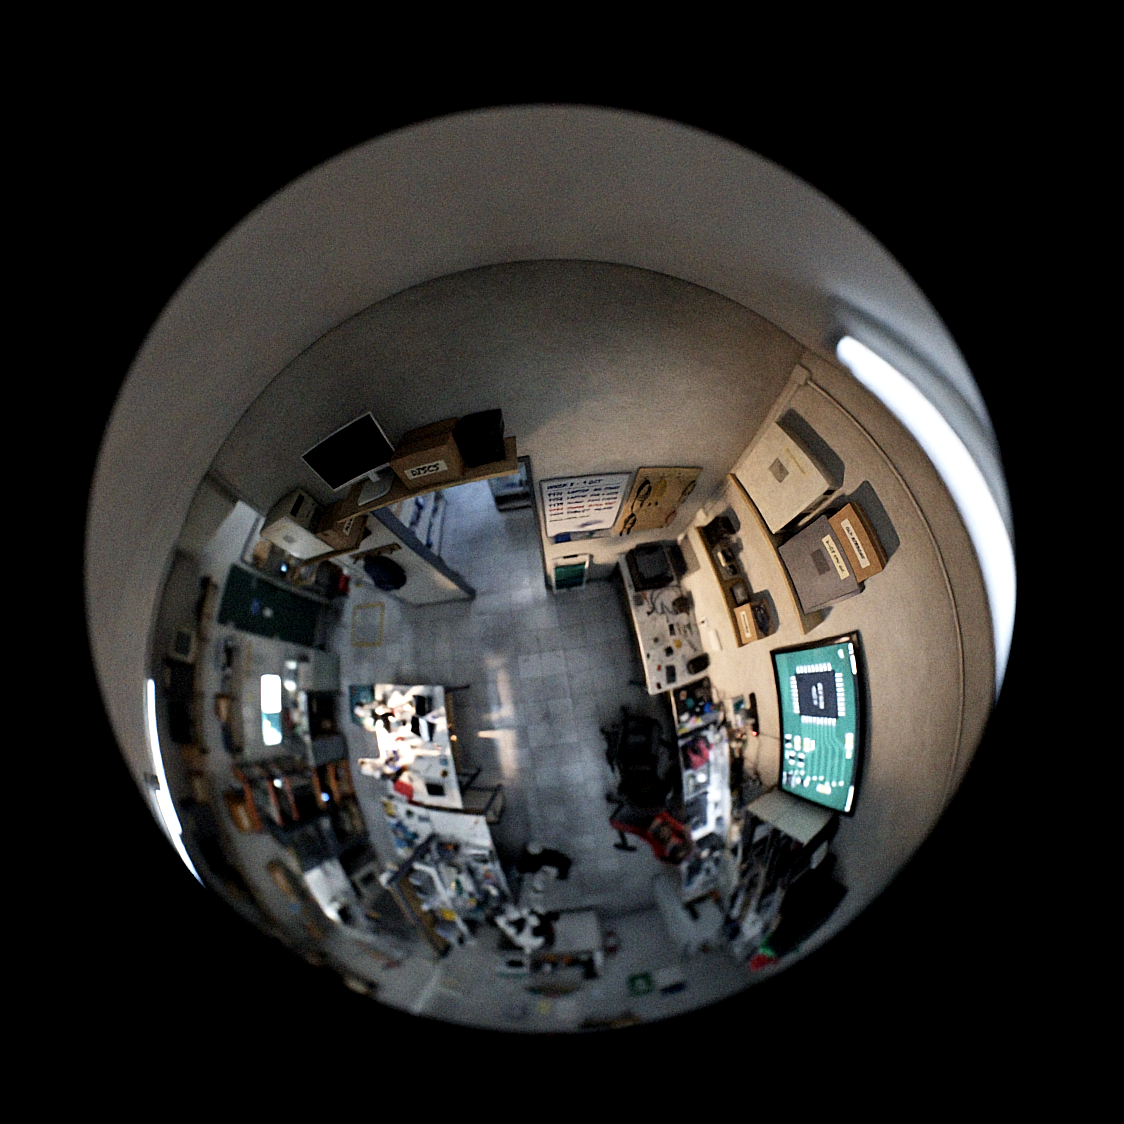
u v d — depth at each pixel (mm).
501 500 3478
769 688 948
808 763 414
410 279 184
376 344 371
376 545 1435
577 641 2646
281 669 1618
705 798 1136
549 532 1695
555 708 2324
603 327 477
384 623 2819
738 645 1077
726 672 1442
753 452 789
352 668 2513
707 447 1013
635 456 1088
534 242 134
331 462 606
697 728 1489
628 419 865
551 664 2547
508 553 3191
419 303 304
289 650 1880
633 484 1294
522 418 820
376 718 1246
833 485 423
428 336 419
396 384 537
